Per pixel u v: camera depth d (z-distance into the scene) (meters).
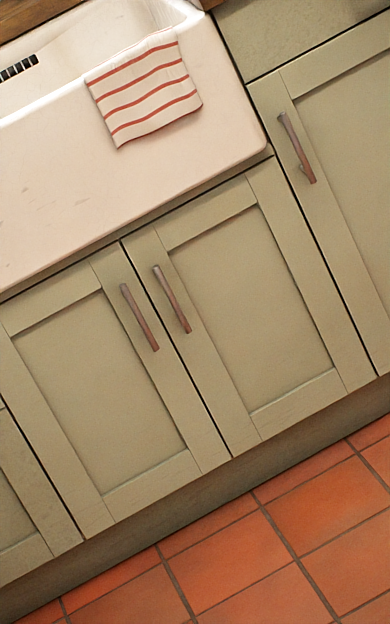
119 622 2.821
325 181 2.766
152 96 2.606
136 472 2.875
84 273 2.711
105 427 2.829
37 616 2.947
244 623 2.667
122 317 2.757
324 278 2.829
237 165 2.715
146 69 2.586
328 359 2.896
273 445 2.977
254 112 2.684
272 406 2.891
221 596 2.758
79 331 2.754
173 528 2.983
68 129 2.592
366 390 2.987
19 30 2.965
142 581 2.897
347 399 2.983
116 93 2.586
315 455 3.001
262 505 2.939
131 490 2.876
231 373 2.856
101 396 2.806
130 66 2.579
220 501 2.989
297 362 2.882
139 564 2.947
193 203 2.718
